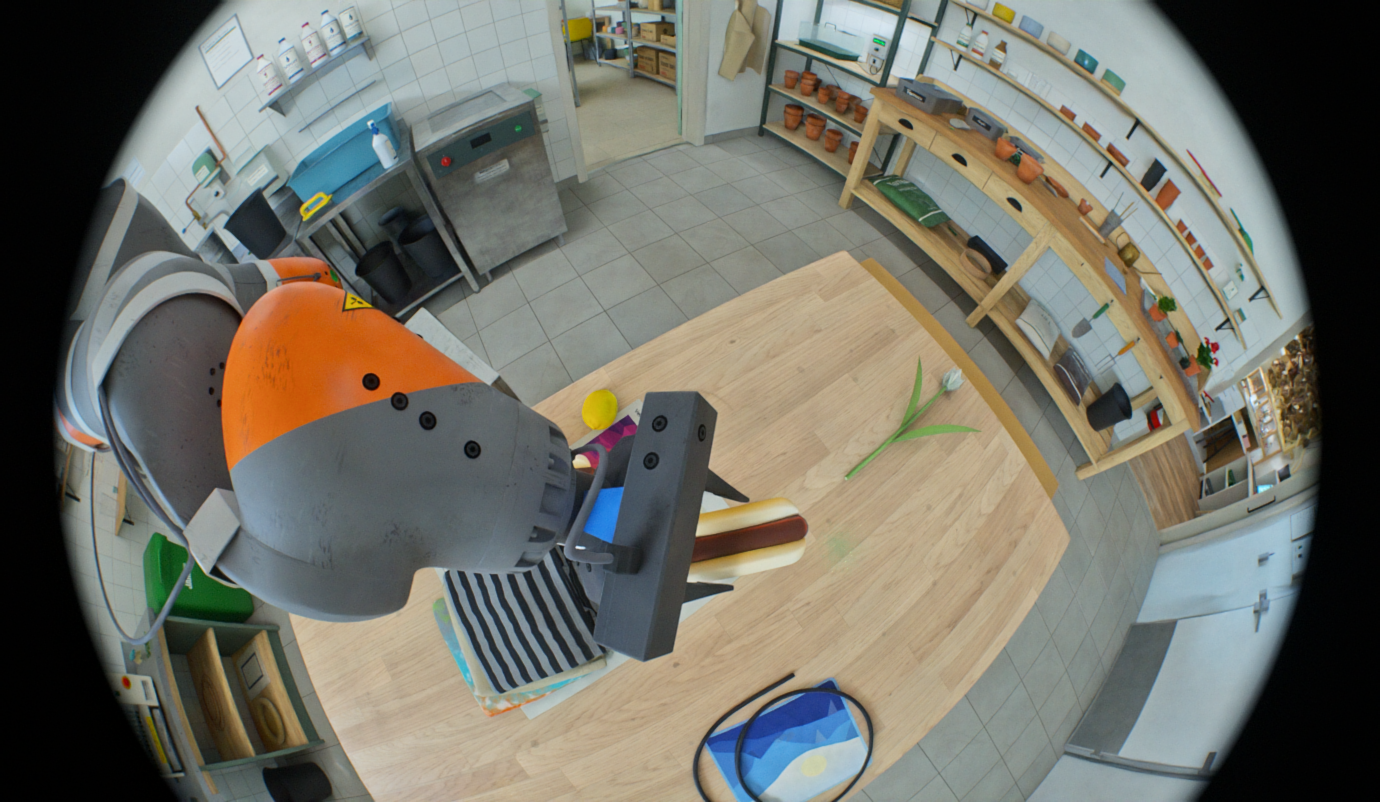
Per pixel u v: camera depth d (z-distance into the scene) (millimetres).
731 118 2314
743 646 451
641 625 146
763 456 553
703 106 2105
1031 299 1640
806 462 550
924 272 1955
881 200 1960
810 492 533
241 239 681
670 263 1886
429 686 401
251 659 837
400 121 1133
